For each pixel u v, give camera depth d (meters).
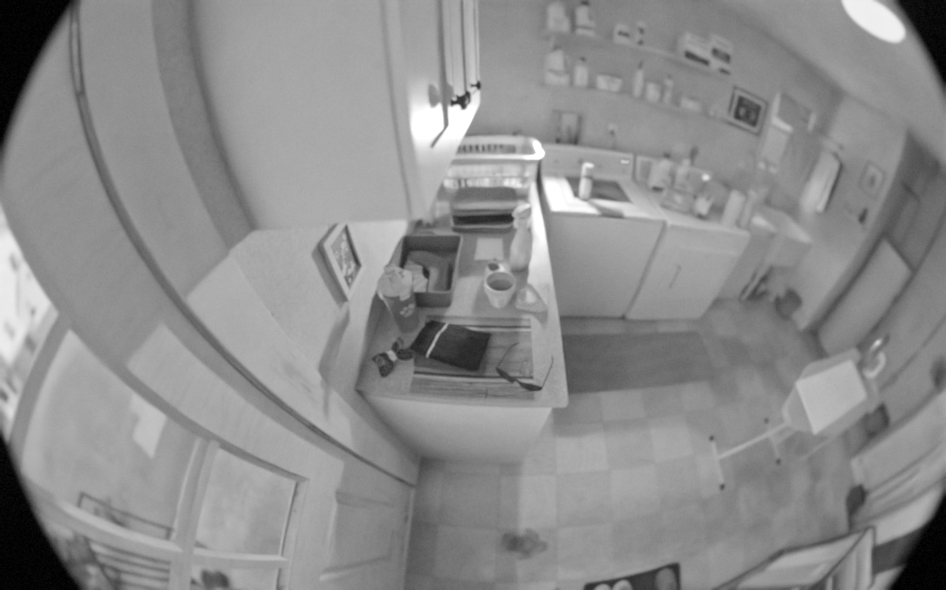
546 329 0.917
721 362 1.712
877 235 0.835
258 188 0.329
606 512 1.137
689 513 1.025
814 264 1.614
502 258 1.166
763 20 0.671
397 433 1.081
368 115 0.269
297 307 0.526
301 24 0.180
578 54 1.440
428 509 1.200
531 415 0.814
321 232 0.605
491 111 1.798
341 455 0.654
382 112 0.267
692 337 1.898
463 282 1.080
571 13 1.233
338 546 0.529
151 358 0.185
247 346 0.361
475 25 0.781
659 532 0.992
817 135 1.234
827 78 0.740
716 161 1.795
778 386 1.459
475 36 0.814
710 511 0.994
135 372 0.156
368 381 0.788
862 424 0.846
